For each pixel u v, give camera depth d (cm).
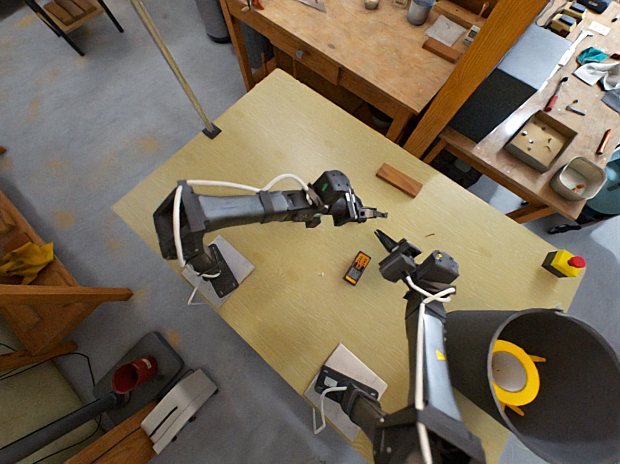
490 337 47.5
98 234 164.4
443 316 42.2
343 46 108.1
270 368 139.5
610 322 148.4
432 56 106.5
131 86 206.3
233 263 75.4
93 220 167.6
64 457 109.1
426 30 110.6
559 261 72.2
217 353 141.8
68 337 144.0
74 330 145.3
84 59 215.7
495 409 44.6
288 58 190.5
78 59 215.6
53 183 176.5
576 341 50.2
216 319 147.7
